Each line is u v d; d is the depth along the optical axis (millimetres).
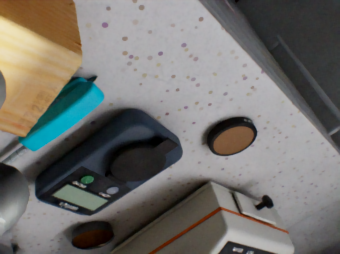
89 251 649
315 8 1039
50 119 337
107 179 446
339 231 916
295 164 600
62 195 445
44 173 440
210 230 521
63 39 240
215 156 524
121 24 327
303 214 772
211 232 519
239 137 482
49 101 257
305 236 879
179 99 418
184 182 555
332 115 874
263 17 1158
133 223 612
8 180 94
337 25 968
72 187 437
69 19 266
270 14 1143
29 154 423
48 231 562
